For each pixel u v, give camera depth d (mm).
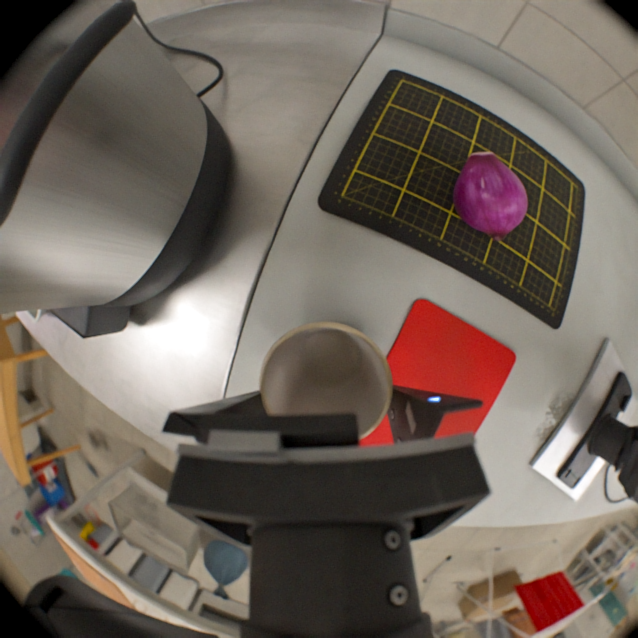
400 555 55
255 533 63
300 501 60
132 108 72
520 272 225
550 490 260
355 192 221
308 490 63
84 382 253
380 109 209
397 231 224
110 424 1243
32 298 81
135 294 187
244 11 155
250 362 243
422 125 210
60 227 71
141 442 1246
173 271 203
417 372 238
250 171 222
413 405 115
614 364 227
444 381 239
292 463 70
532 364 238
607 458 190
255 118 214
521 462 253
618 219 212
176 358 245
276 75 206
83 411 1246
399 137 213
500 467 253
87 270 111
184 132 126
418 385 239
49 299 98
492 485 256
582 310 230
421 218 222
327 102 211
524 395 243
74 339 247
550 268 223
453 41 164
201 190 172
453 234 223
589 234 218
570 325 232
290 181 223
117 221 110
